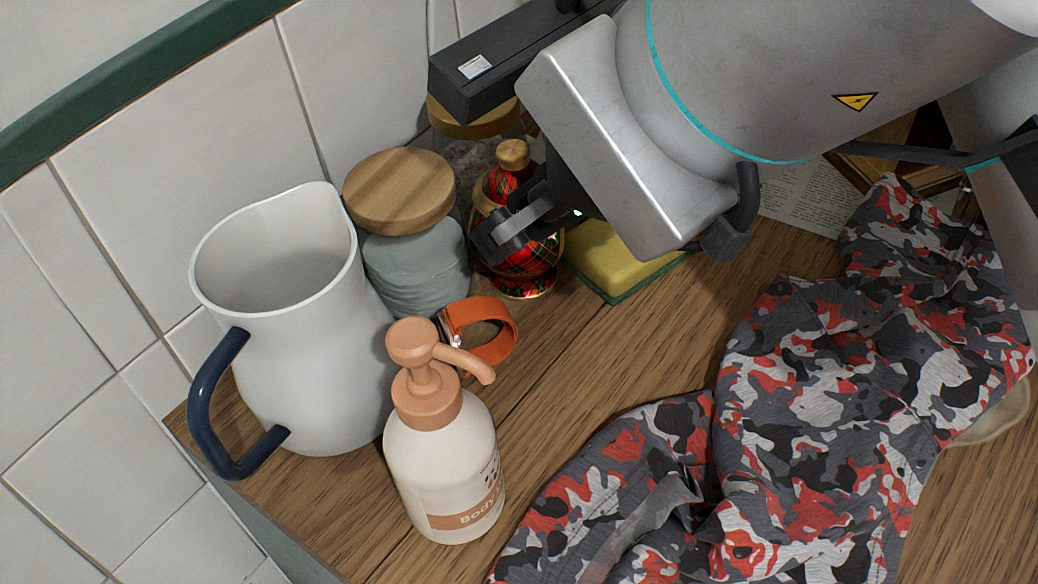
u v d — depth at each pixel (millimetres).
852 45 216
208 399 378
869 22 207
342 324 424
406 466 392
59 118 372
